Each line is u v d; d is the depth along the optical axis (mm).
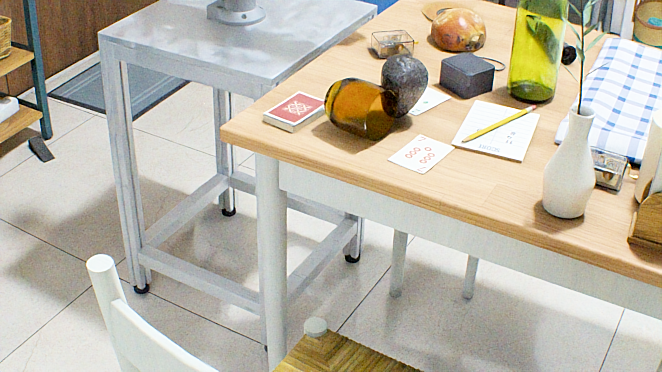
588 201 1042
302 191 1269
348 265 2139
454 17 1449
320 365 1226
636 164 1165
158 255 1931
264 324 1823
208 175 2470
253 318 1965
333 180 1226
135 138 2639
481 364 1850
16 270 2073
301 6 1766
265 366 1834
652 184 990
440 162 1154
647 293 1040
